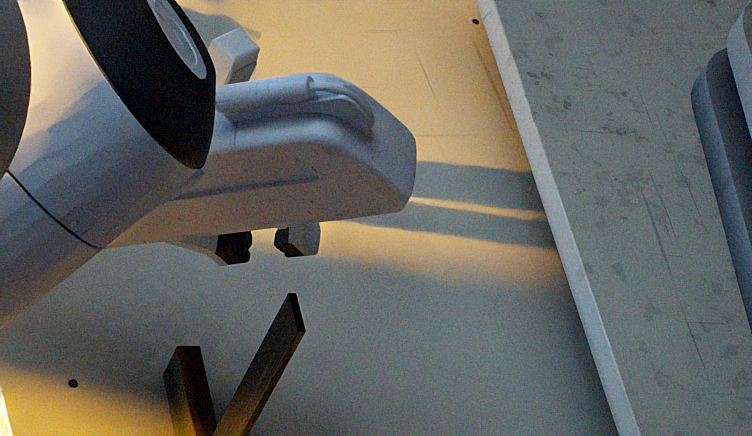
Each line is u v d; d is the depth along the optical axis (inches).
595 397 44.20
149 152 27.23
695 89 48.38
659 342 42.91
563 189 44.91
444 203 46.39
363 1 49.91
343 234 44.63
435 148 47.46
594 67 48.04
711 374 42.86
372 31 49.32
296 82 32.63
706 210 46.17
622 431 41.63
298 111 33.20
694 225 45.70
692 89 48.65
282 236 37.44
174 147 27.42
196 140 27.88
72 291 40.94
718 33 50.63
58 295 40.75
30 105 26.70
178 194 34.27
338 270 43.89
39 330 40.03
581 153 45.90
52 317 40.35
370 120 33.34
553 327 45.10
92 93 26.69
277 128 33.27
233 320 41.95
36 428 38.55
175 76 27.43
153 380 40.24
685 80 48.95
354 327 43.01
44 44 26.75
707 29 50.57
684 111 48.18
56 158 26.85
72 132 26.77
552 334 44.95
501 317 44.73
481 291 45.02
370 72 48.34
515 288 45.46
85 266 41.47
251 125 33.54
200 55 29.10
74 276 41.21
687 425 41.66
